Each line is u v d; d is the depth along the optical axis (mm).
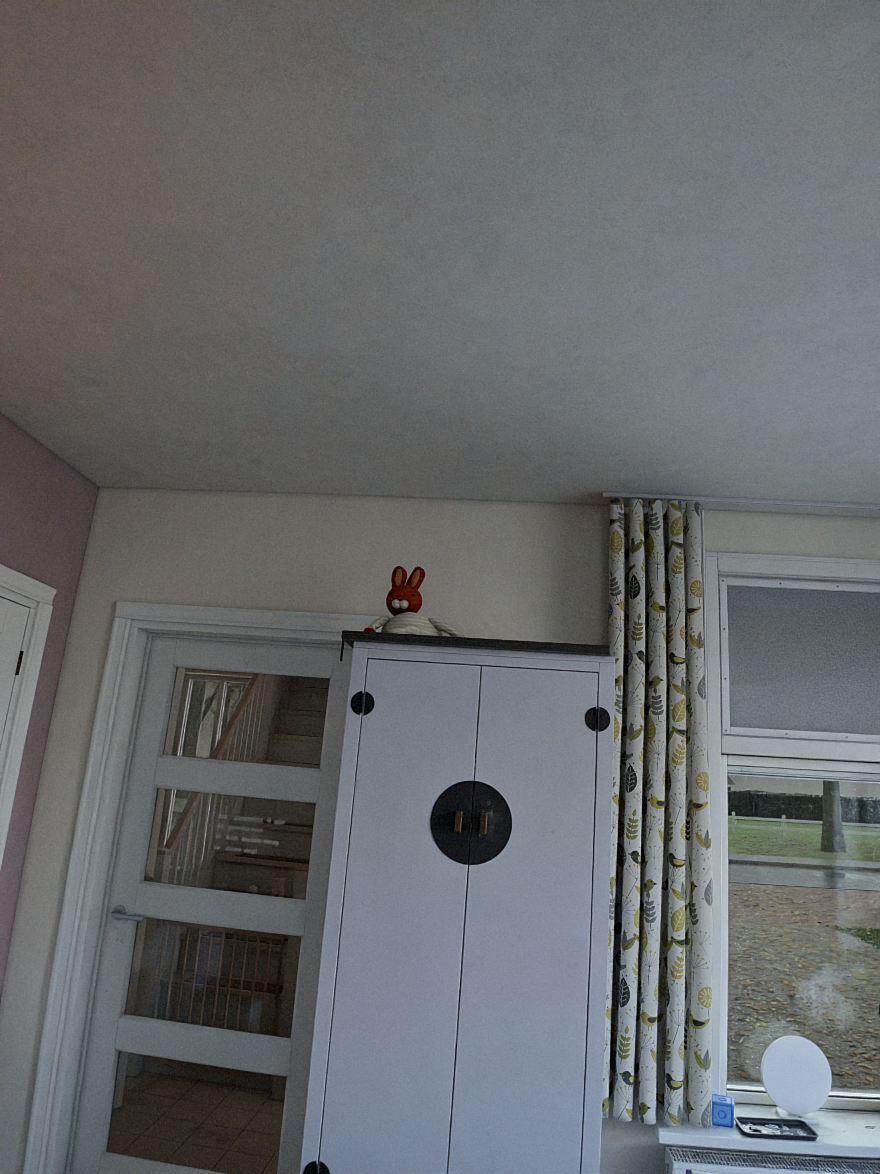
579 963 1934
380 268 1544
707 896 2173
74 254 1556
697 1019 2087
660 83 1071
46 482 2603
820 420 1996
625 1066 2065
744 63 1023
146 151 1270
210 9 1005
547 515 2742
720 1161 2014
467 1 973
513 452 2360
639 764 2293
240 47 1063
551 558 2695
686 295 1546
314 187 1334
